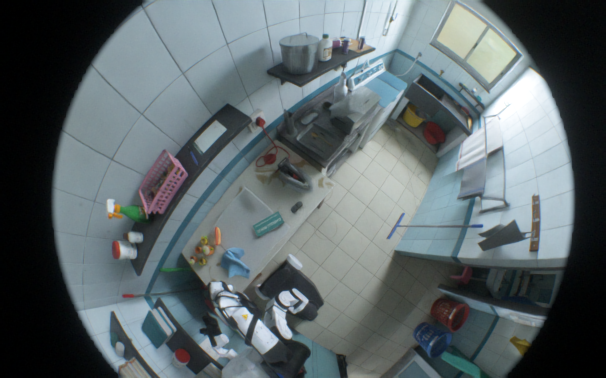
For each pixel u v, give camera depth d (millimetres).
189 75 314
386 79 1319
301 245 1699
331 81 1065
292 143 1050
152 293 651
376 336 1419
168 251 754
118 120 178
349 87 1254
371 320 1482
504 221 460
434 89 1502
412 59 1369
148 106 258
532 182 281
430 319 1434
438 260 996
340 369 1070
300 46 407
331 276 1623
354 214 1788
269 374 272
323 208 1799
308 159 1122
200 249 869
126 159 277
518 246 292
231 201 987
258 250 918
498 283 813
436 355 888
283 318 792
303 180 901
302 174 975
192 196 742
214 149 493
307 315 1201
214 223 949
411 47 1205
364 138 1761
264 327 378
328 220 1768
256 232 931
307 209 984
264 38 405
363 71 1191
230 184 1014
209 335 539
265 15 302
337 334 1441
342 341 1413
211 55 317
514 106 448
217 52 325
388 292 1569
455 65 954
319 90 1051
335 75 1031
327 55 556
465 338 773
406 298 1540
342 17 508
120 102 151
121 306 340
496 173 665
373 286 1592
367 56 1095
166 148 431
